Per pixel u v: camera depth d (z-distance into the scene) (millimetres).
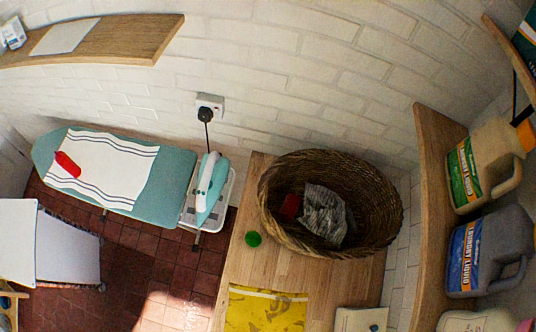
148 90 807
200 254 1738
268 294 848
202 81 728
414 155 821
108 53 435
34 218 846
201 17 507
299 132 879
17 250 768
